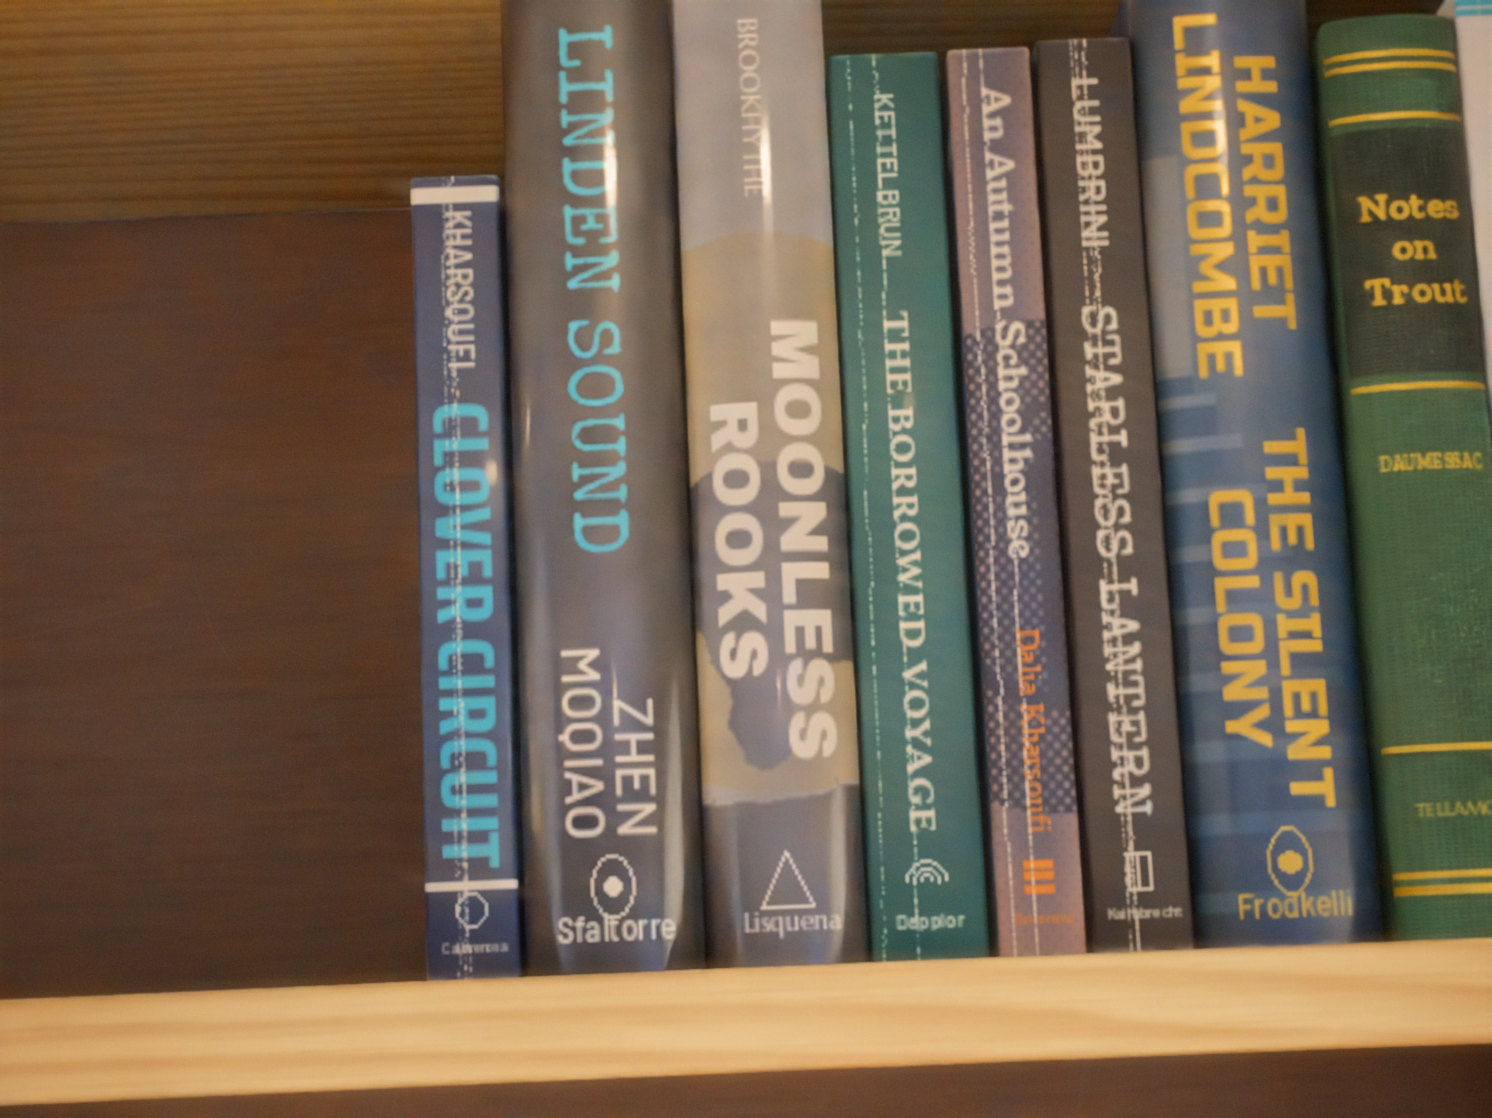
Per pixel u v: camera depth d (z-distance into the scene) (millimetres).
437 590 566
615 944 546
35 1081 512
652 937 547
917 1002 515
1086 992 515
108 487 823
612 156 577
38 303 834
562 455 565
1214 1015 514
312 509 822
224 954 798
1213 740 559
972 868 555
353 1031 514
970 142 579
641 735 554
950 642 564
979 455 566
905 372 574
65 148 771
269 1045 513
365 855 803
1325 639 562
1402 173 572
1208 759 559
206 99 736
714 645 560
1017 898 549
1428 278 568
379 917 799
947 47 719
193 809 805
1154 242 581
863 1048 513
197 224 838
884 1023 514
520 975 553
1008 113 580
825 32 705
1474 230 576
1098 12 699
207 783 807
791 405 567
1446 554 557
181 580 818
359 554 819
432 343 575
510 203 579
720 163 577
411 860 802
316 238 837
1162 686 559
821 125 582
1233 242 576
